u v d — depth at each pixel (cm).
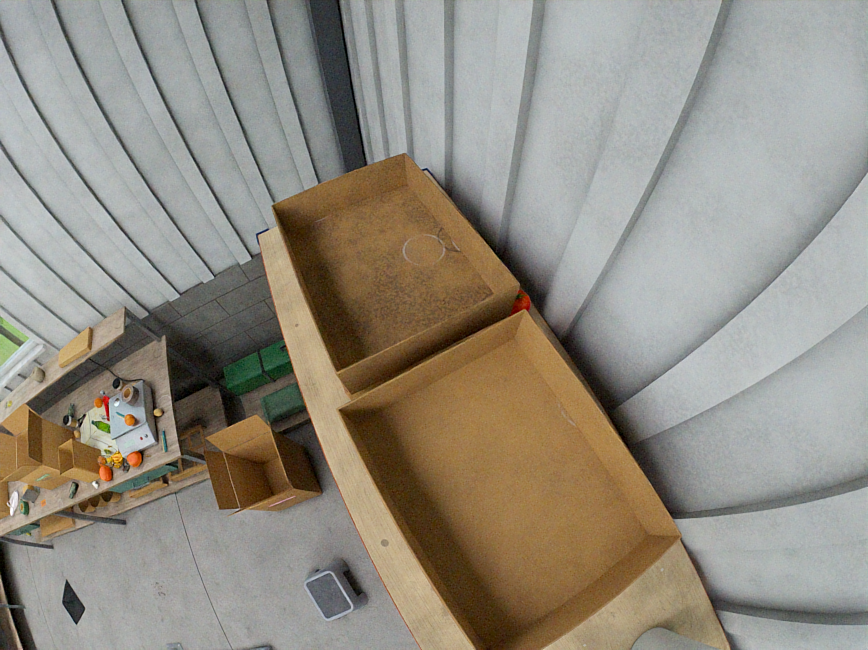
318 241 69.5
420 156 100.6
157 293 164.6
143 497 188.5
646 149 31.6
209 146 121.3
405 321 60.4
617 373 58.5
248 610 175.4
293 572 191.7
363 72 110.4
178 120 103.4
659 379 45.4
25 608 113.5
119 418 138.4
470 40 50.8
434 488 47.9
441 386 55.0
